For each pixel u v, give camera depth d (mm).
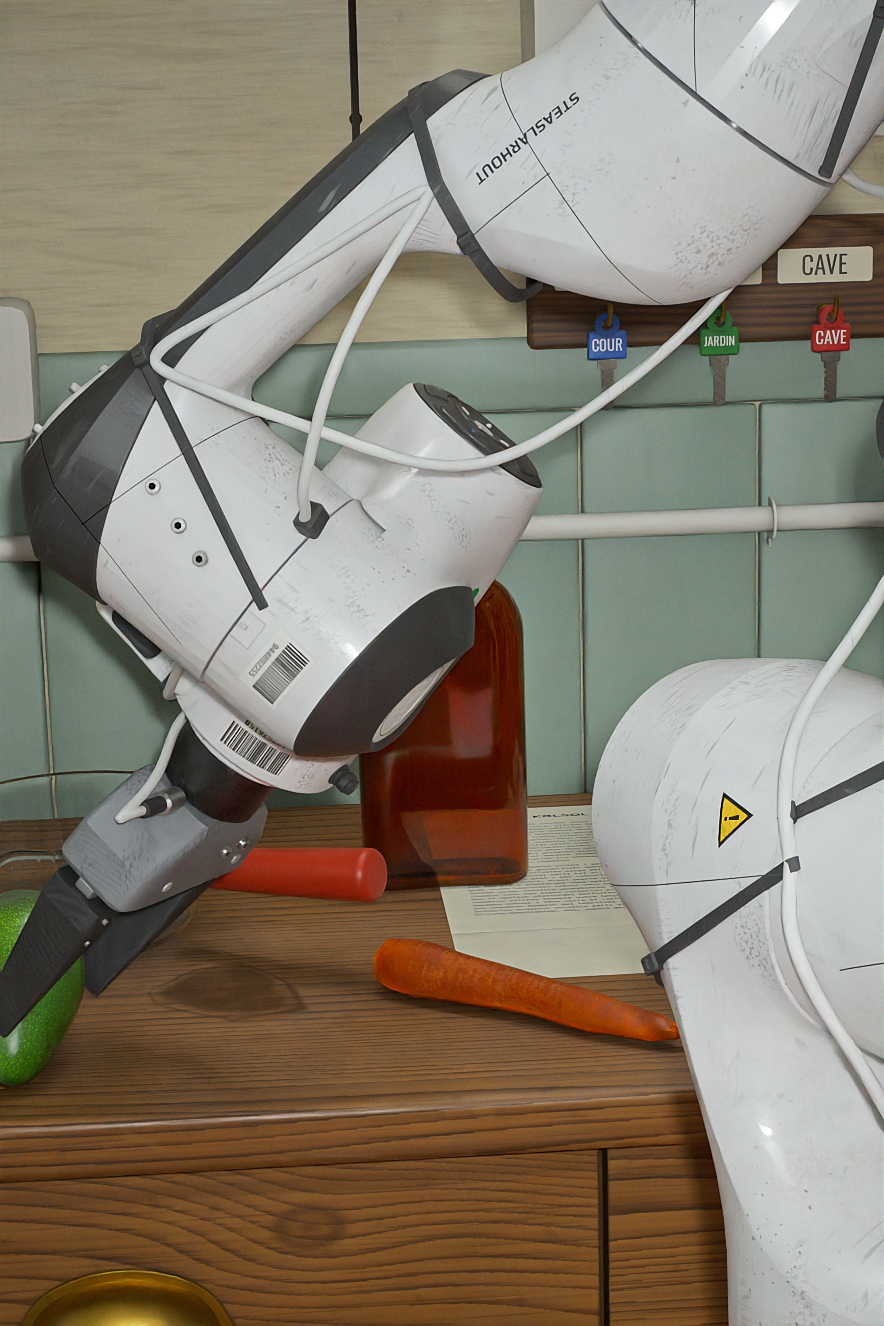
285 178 1607
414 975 1330
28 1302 1257
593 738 1697
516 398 1641
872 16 909
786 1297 816
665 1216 1273
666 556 1673
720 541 1673
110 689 1664
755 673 853
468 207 971
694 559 1675
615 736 883
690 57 926
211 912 1480
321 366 1626
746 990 820
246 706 1046
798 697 828
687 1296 1284
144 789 1153
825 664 827
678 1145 1265
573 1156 1262
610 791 873
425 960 1329
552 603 1674
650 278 963
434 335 1636
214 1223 1255
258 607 1019
